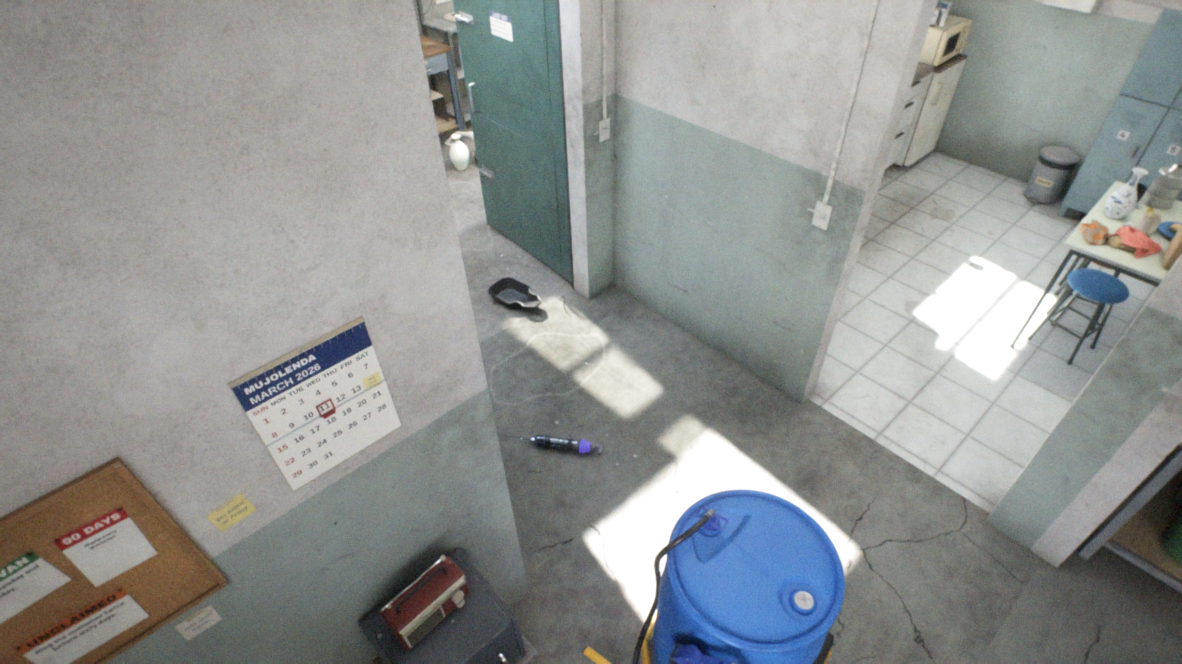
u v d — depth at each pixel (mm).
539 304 4115
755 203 2994
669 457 3185
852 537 2823
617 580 2715
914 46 2165
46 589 1175
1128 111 4056
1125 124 4103
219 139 1011
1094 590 2594
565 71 3221
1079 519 2492
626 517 2941
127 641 1368
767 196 2921
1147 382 2070
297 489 1500
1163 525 2618
